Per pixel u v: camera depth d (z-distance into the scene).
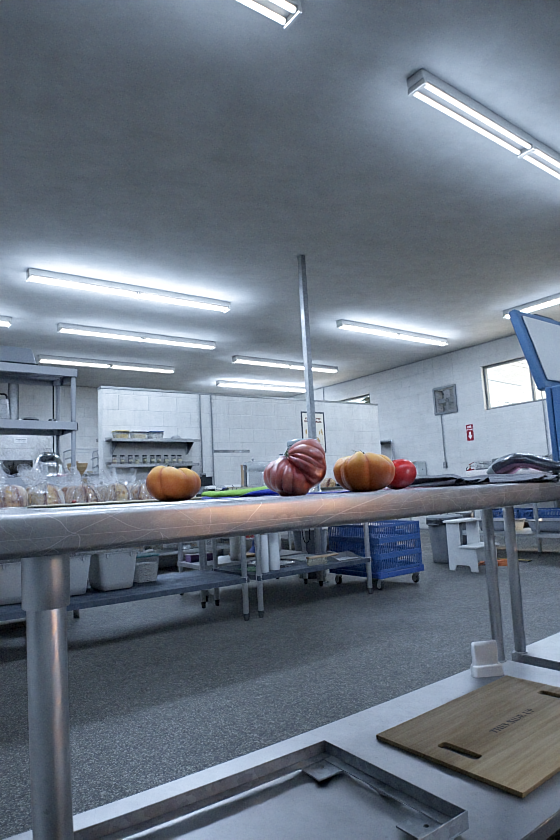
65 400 11.489
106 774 1.790
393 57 3.111
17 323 7.407
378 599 4.420
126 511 0.588
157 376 11.210
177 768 1.815
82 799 1.637
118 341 8.562
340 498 0.764
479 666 1.819
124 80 3.173
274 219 4.981
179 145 3.826
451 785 1.164
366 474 0.887
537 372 2.059
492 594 1.981
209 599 4.819
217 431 7.943
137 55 2.991
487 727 1.408
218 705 2.363
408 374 11.321
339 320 8.097
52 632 0.569
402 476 0.982
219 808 1.129
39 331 7.817
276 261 5.908
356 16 2.812
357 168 4.234
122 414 7.154
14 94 3.213
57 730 0.558
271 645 3.265
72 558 3.557
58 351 8.919
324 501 0.747
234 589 5.261
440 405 10.612
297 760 1.283
